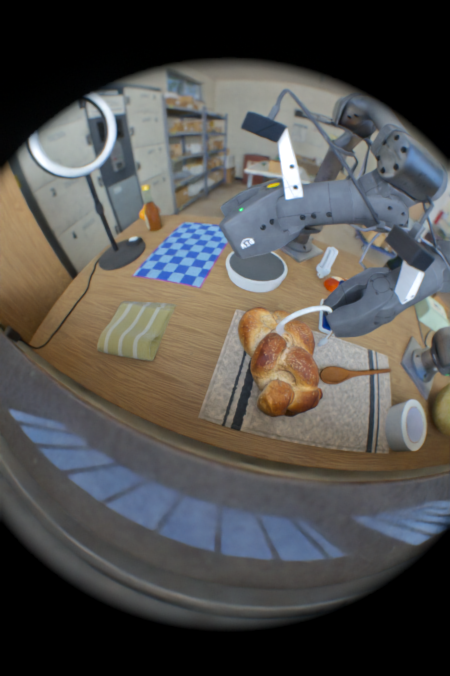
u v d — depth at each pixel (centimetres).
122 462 9.4
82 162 61.5
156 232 58.3
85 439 9.7
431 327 42.0
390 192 10.5
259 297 42.7
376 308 19.3
